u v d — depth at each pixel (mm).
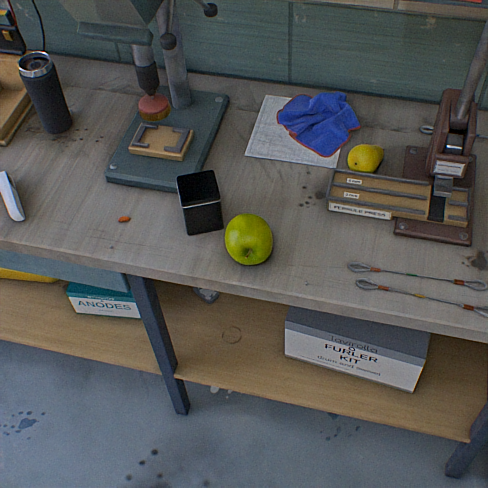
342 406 1656
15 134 1463
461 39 1328
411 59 1396
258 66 1516
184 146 1345
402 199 1252
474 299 1145
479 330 1111
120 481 1857
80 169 1386
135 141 1349
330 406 1657
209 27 1462
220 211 1223
